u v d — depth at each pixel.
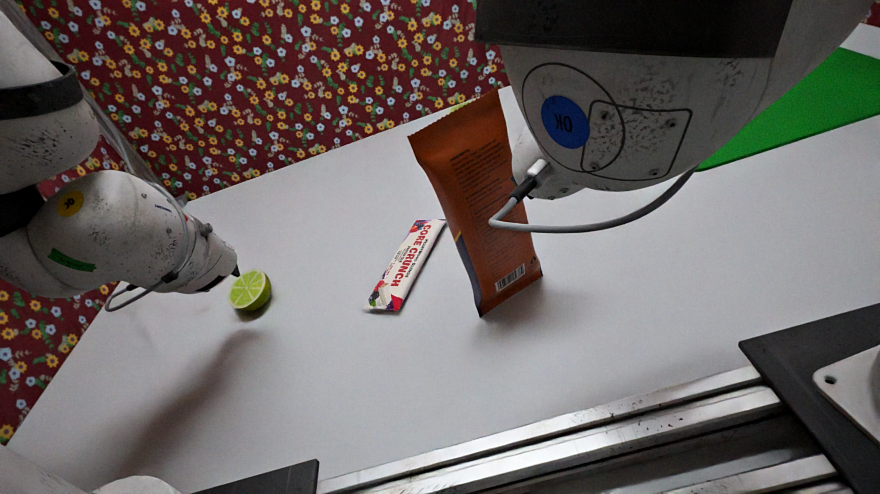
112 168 0.820
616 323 0.391
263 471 0.393
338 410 0.416
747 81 0.125
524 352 0.399
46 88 0.296
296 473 0.338
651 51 0.106
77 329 0.660
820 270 0.368
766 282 0.375
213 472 0.409
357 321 0.498
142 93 0.805
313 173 0.840
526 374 0.382
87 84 0.788
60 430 0.520
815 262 0.374
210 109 0.831
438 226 0.564
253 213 0.793
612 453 0.292
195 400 0.486
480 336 0.428
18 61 0.292
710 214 0.451
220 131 0.856
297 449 0.399
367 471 0.328
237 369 0.502
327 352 0.477
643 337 0.373
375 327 0.482
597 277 0.436
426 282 0.510
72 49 0.755
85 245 0.338
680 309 0.382
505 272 0.411
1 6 0.699
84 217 0.335
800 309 0.349
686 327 0.367
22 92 0.287
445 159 0.336
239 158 0.890
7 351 0.564
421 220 0.593
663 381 0.340
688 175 0.198
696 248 0.424
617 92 0.125
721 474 0.285
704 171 0.501
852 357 0.272
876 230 0.379
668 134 0.129
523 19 0.124
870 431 0.242
